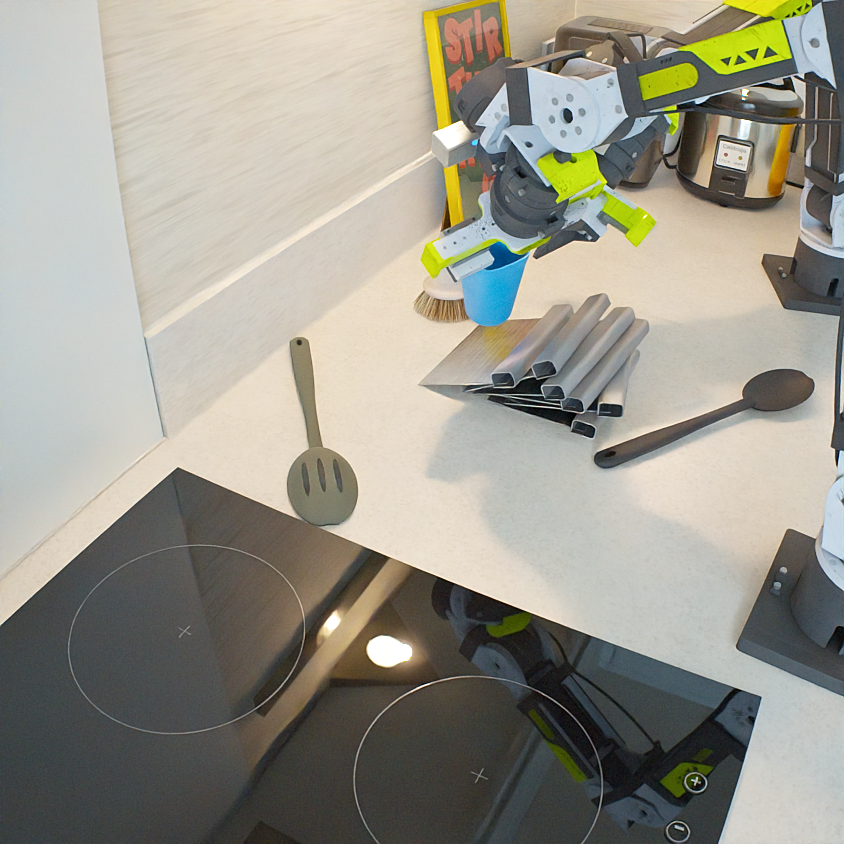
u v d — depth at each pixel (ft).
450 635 1.935
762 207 4.215
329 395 2.734
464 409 2.693
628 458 2.477
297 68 2.555
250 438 2.539
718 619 1.999
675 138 4.883
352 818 1.540
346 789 1.594
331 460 2.375
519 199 2.128
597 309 2.783
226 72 2.259
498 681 1.829
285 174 2.702
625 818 1.545
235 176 2.469
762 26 1.397
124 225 2.077
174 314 2.406
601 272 3.534
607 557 2.174
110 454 2.306
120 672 1.794
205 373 2.592
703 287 3.469
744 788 1.605
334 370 2.854
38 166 1.747
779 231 4.050
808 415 2.727
